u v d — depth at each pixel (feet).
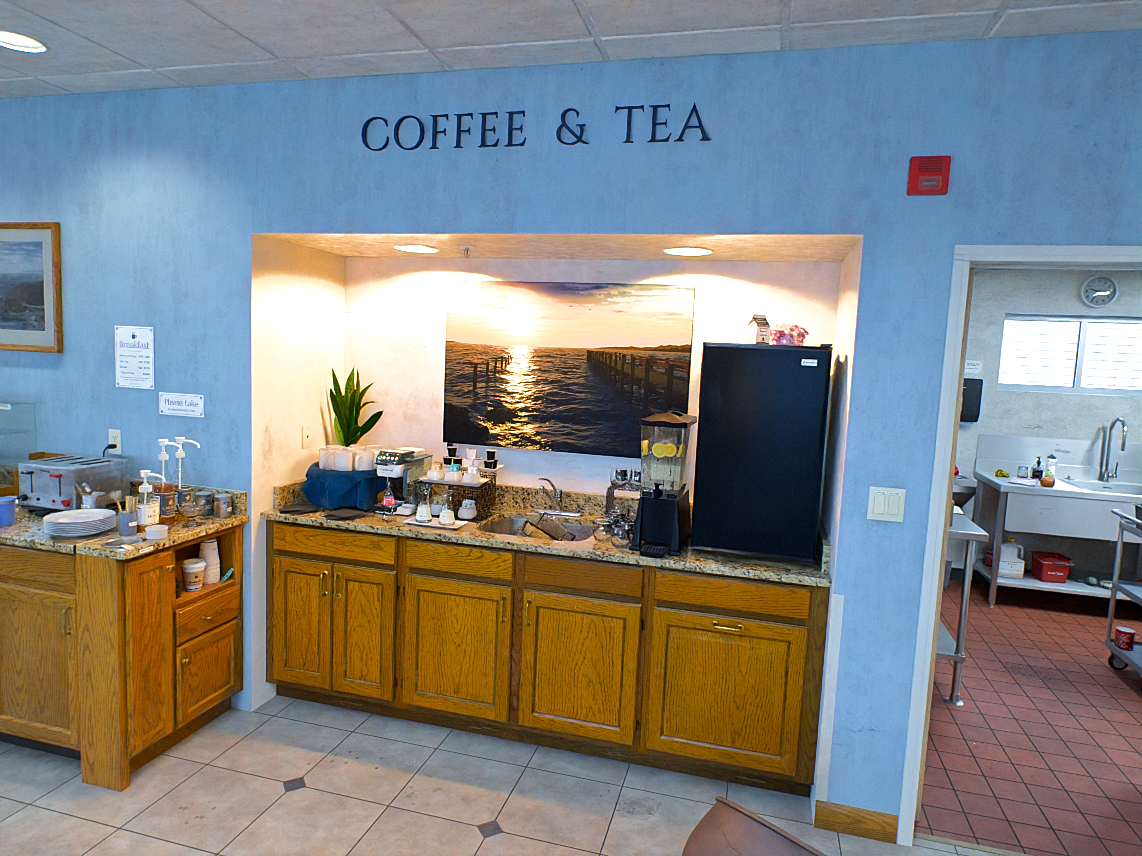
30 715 8.975
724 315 10.591
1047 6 6.739
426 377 11.930
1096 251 7.306
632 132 8.450
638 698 9.349
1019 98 7.400
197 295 10.232
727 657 8.938
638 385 10.890
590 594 9.399
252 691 10.599
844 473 8.161
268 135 9.713
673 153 8.349
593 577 9.301
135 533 9.018
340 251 11.444
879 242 7.860
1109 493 15.900
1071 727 11.263
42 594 8.733
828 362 8.623
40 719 8.949
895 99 7.699
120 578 8.405
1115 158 7.228
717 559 9.109
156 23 7.955
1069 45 7.247
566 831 8.283
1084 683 12.892
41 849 7.618
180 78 9.628
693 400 10.816
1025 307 17.910
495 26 7.645
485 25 7.632
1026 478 17.718
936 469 7.871
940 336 7.783
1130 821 8.948
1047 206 7.418
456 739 10.117
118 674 8.472
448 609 9.892
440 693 10.064
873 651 8.246
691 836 6.665
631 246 9.512
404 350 11.992
